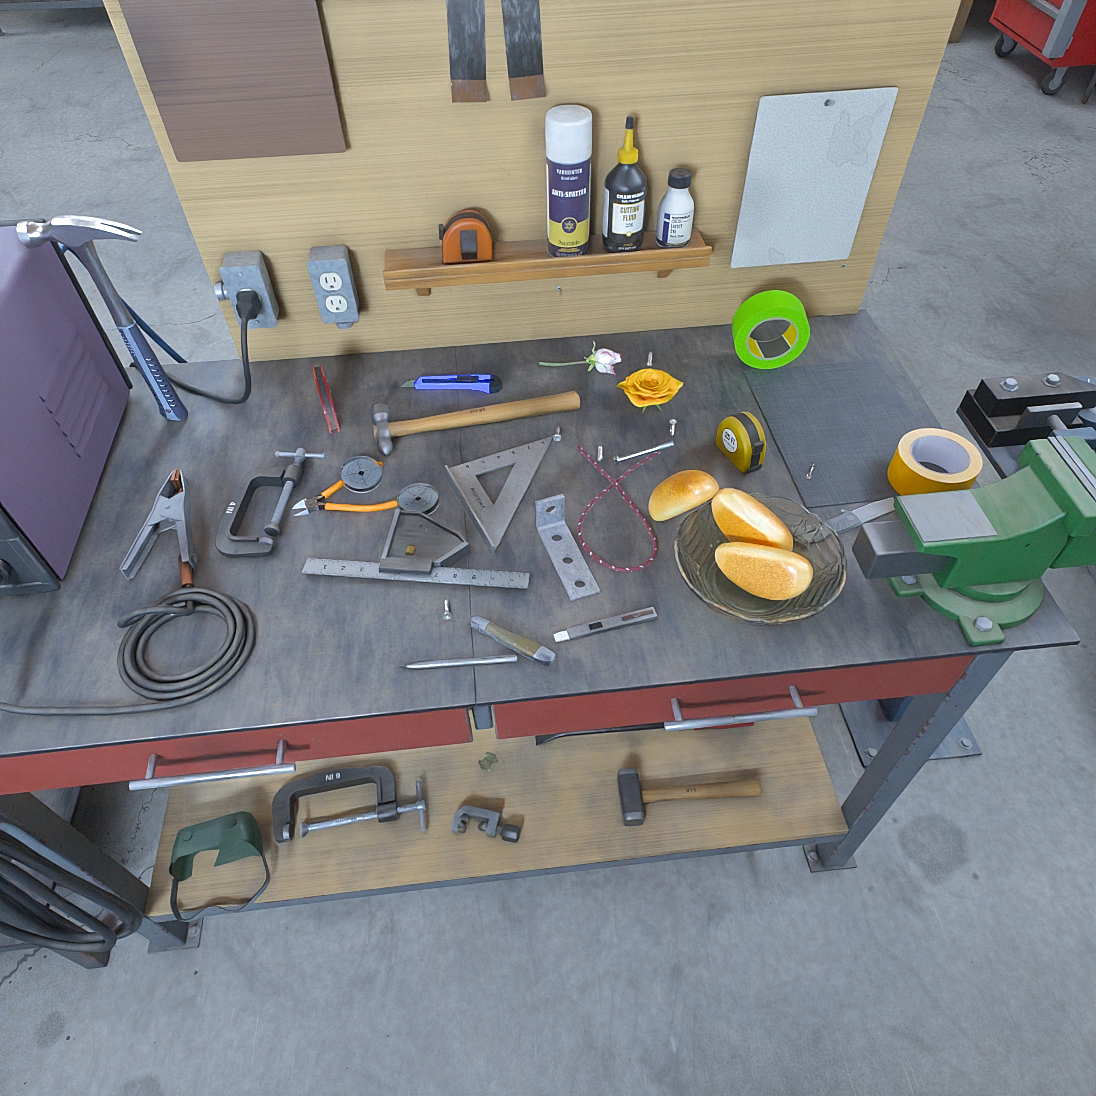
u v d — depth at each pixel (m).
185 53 1.006
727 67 1.105
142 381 1.353
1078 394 1.194
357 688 0.962
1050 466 0.924
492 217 1.231
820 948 1.594
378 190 1.181
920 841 1.727
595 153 1.174
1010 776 1.818
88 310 1.204
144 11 0.970
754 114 1.157
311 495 1.173
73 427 1.125
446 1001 1.545
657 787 1.584
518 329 1.389
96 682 0.974
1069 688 1.960
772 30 1.077
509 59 1.067
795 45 1.094
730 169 1.214
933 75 1.144
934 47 1.116
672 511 1.071
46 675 0.982
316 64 1.030
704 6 1.047
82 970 1.594
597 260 1.206
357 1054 1.492
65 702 0.957
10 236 1.074
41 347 1.064
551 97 1.109
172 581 1.074
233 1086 1.465
